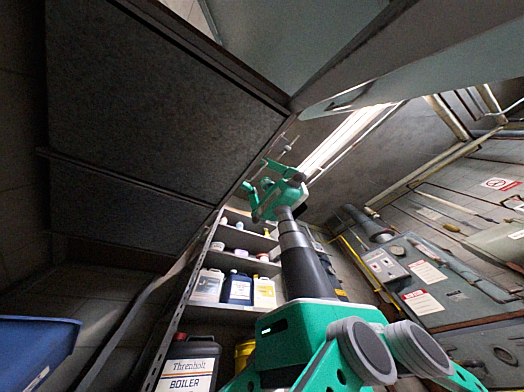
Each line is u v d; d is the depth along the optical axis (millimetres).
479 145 2241
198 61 318
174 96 353
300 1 382
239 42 803
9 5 282
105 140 403
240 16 595
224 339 997
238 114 385
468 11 66
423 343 293
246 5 518
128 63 313
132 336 819
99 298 880
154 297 1006
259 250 1749
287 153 2451
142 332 849
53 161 429
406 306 1506
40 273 796
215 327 1028
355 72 139
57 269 897
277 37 567
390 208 2940
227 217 1793
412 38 88
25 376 198
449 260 1463
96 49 298
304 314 315
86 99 346
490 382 1008
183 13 607
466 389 281
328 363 218
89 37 288
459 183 2323
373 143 2437
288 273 517
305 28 447
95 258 914
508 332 1053
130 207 551
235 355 826
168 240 682
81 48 296
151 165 455
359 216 2803
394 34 91
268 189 1211
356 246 3044
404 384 1337
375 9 298
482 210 1977
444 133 2407
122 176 464
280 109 377
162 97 353
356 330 255
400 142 2455
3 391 179
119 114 369
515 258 1354
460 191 2260
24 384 219
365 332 258
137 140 409
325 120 2174
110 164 445
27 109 390
